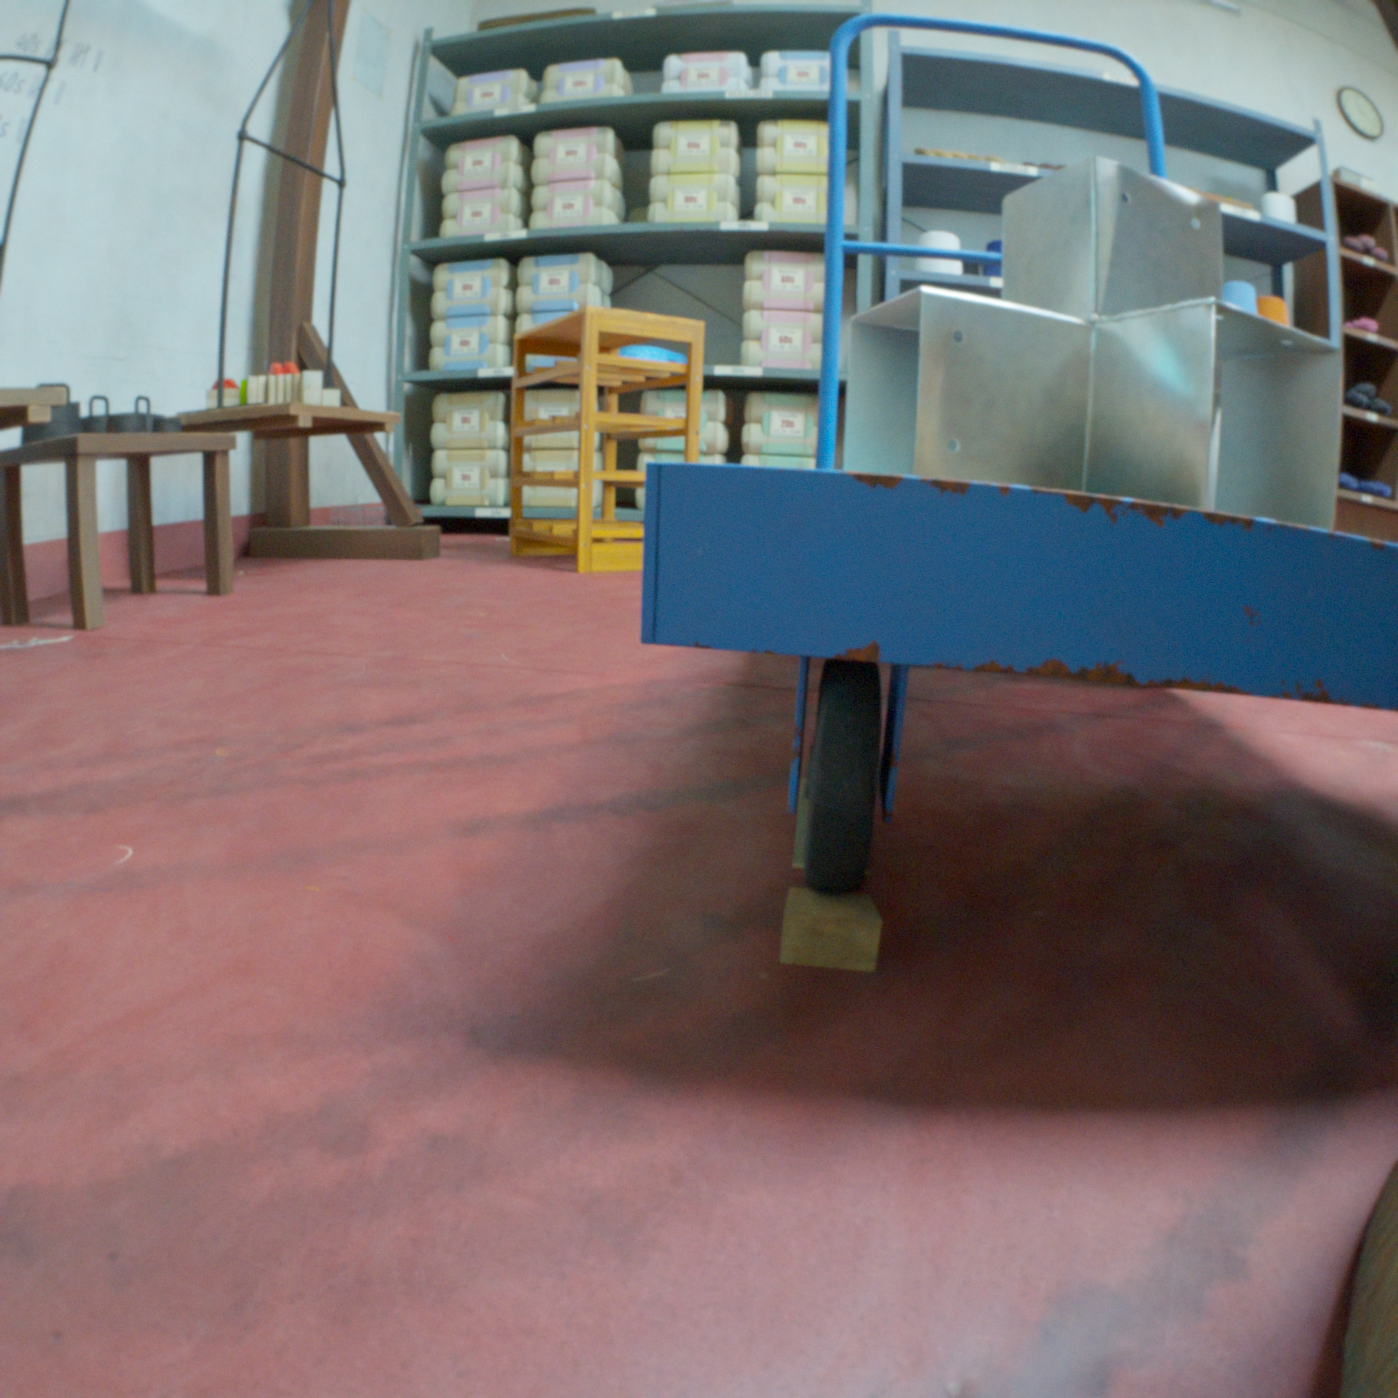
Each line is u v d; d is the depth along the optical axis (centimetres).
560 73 238.5
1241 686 24.0
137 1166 20.7
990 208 255.1
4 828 42.4
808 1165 24.6
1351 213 219.2
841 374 245.3
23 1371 10.3
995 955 37.4
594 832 50.0
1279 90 219.3
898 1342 17.7
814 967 36.5
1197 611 23.7
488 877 43.6
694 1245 21.3
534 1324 18.1
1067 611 24.5
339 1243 19.8
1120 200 34.0
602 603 138.4
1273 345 31.7
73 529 102.8
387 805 52.1
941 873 46.0
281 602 132.7
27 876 37.3
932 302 34.1
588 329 166.1
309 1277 18.4
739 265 283.8
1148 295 35.6
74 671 82.5
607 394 216.5
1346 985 32.2
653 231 243.4
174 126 144.2
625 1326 18.3
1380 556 21.8
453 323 269.2
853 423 44.2
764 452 263.4
